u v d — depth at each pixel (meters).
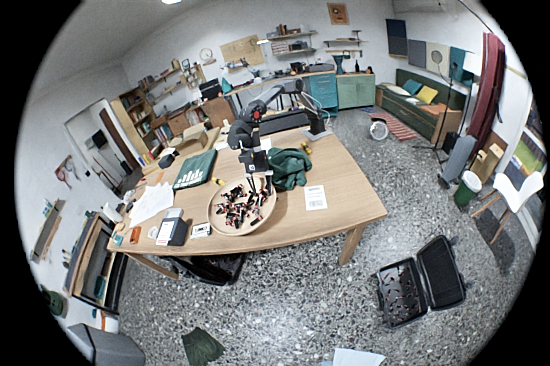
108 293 0.815
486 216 0.683
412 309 0.581
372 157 1.796
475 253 0.564
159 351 0.531
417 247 0.916
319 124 0.896
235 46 2.162
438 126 1.472
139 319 0.754
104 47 0.781
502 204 0.584
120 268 1.152
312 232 0.512
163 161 1.123
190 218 0.670
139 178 3.009
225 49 2.169
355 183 0.616
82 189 1.060
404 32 1.663
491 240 0.489
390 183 1.455
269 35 1.985
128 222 0.745
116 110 1.731
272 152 0.759
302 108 1.391
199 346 0.656
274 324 0.808
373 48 2.254
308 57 2.462
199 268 1.144
